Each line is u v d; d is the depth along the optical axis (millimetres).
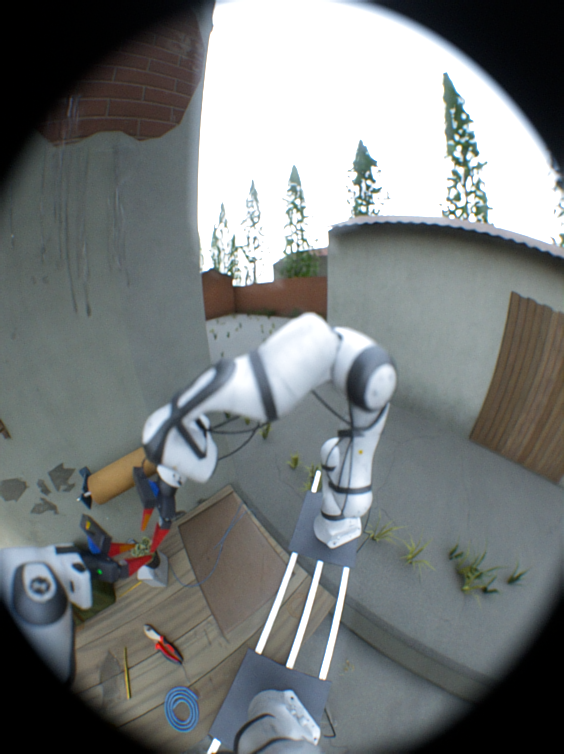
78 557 101
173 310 489
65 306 208
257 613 368
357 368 249
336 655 459
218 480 821
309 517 683
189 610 333
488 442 1416
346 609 663
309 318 272
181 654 195
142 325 421
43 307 151
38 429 173
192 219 423
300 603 399
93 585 191
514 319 851
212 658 213
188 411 247
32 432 154
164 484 334
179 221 395
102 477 308
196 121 245
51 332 187
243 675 178
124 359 398
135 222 293
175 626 268
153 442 239
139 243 330
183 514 683
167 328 490
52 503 193
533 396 743
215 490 819
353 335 298
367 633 497
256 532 649
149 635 200
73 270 199
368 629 516
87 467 322
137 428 472
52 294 165
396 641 392
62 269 170
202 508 726
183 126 231
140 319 411
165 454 254
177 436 271
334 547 554
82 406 302
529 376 779
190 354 581
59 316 199
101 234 229
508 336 976
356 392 253
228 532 639
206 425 400
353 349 272
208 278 12777
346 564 486
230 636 288
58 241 133
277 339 274
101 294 290
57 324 198
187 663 176
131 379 430
